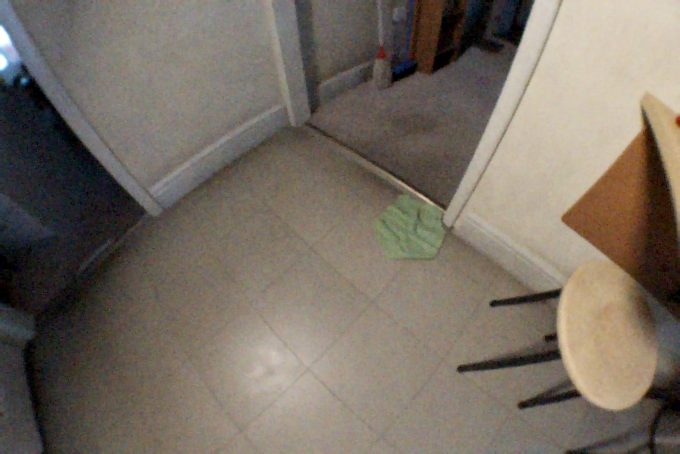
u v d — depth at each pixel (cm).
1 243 69.1
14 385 38.6
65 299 74.7
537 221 64.5
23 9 23.0
